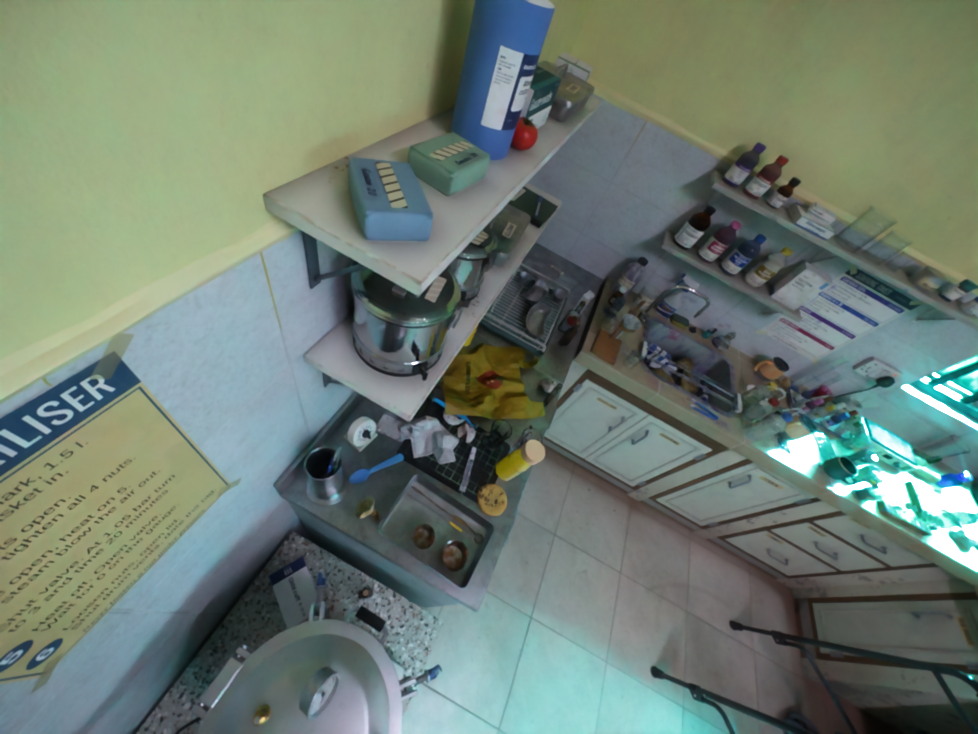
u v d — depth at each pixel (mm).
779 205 1267
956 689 1385
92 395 334
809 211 1248
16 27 200
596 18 1207
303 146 422
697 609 1884
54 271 271
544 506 1958
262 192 404
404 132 582
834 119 1142
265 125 364
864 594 1792
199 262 376
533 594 1695
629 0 1149
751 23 1080
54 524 368
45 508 350
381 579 1383
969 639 1419
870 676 1620
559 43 1113
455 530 941
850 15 998
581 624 1683
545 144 730
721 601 1948
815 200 1295
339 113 447
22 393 285
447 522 946
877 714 1804
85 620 486
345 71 422
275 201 403
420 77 561
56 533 376
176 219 333
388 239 416
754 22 1076
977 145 1061
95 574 458
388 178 419
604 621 1720
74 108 236
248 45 312
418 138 585
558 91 801
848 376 1666
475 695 1427
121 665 637
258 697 629
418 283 398
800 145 1215
